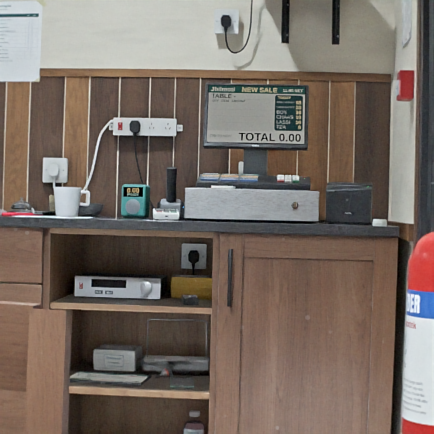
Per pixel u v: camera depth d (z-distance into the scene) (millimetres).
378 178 3651
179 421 3667
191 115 3690
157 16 3698
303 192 3122
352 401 3077
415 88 3035
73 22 3717
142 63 3703
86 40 3715
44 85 3723
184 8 3692
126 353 3502
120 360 3500
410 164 3128
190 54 3692
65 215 3349
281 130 3392
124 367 3503
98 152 3712
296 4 3667
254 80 3675
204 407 3661
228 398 3093
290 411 3089
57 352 926
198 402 3662
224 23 3623
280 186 3252
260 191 3130
